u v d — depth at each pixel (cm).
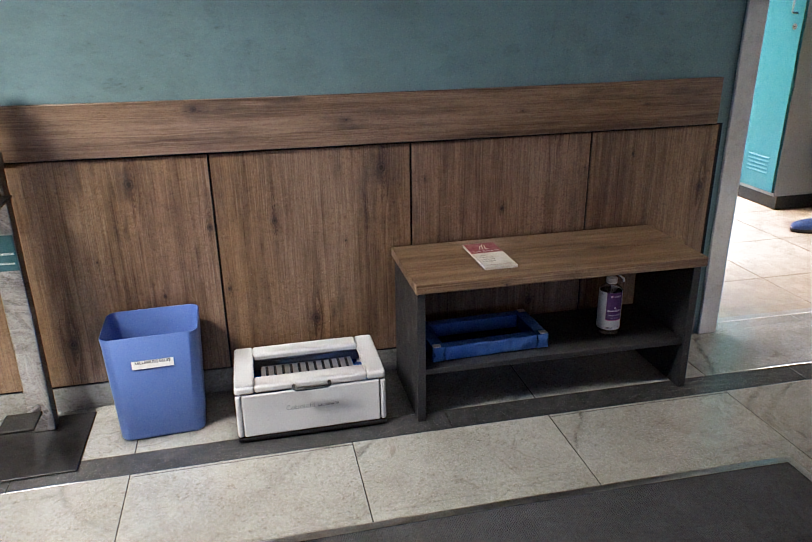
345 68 205.0
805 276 317.2
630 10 217.9
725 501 177.6
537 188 230.9
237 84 200.1
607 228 239.9
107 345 192.7
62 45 187.4
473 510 174.8
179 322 215.8
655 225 245.5
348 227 221.2
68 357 215.9
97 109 193.0
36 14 183.8
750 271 323.8
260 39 197.4
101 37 188.7
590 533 167.4
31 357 201.8
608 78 223.8
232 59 197.6
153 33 191.1
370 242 224.6
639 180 238.1
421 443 202.1
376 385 206.0
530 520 171.4
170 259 212.4
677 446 199.5
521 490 182.5
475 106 215.8
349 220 220.5
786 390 227.1
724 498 178.6
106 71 191.7
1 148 191.2
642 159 235.7
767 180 412.1
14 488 186.9
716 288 259.3
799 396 223.7
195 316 215.8
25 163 194.9
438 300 237.0
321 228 219.4
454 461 194.1
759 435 204.2
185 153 201.9
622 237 230.7
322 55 202.4
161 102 195.9
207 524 172.5
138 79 194.1
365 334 235.4
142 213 206.0
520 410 217.5
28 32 184.8
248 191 210.5
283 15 196.6
